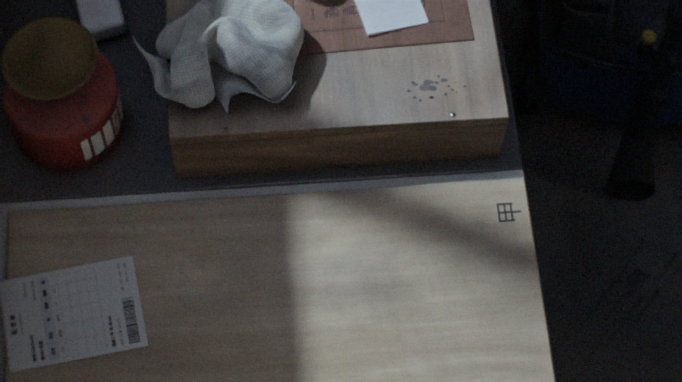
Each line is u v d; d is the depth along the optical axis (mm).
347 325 1413
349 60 1458
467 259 1448
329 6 1487
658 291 2363
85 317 1413
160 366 1391
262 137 1427
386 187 1492
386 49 1465
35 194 1484
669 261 2388
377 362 1395
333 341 1405
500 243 1456
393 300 1426
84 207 1471
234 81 1431
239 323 1413
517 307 1424
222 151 1447
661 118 2401
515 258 1449
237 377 1386
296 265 1443
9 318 1411
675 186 2456
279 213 1470
